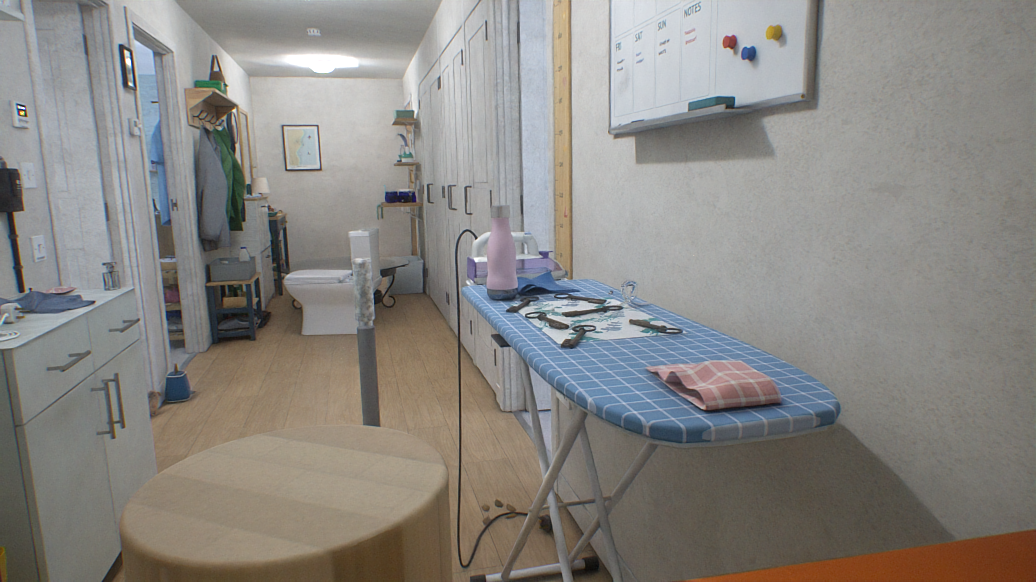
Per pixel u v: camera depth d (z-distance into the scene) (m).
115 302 2.068
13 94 2.206
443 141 4.955
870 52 0.881
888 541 0.904
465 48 3.827
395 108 8.154
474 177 3.804
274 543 0.090
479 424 3.172
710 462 1.362
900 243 0.852
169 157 4.366
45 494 1.547
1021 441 0.711
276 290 7.157
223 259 5.184
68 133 3.130
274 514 0.097
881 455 0.906
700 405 0.821
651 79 1.493
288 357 4.439
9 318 1.684
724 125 1.234
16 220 2.174
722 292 1.277
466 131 3.939
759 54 1.100
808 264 1.028
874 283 0.899
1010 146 0.702
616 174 1.751
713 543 1.371
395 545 0.094
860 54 0.898
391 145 8.214
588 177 1.959
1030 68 0.677
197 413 3.398
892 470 0.889
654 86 1.481
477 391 3.660
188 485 0.107
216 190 4.699
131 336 2.192
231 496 0.103
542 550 2.096
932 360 0.815
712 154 1.281
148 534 0.093
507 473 2.643
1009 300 0.714
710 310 1.325
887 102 0.859
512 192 3.160
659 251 1.531
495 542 2.147
